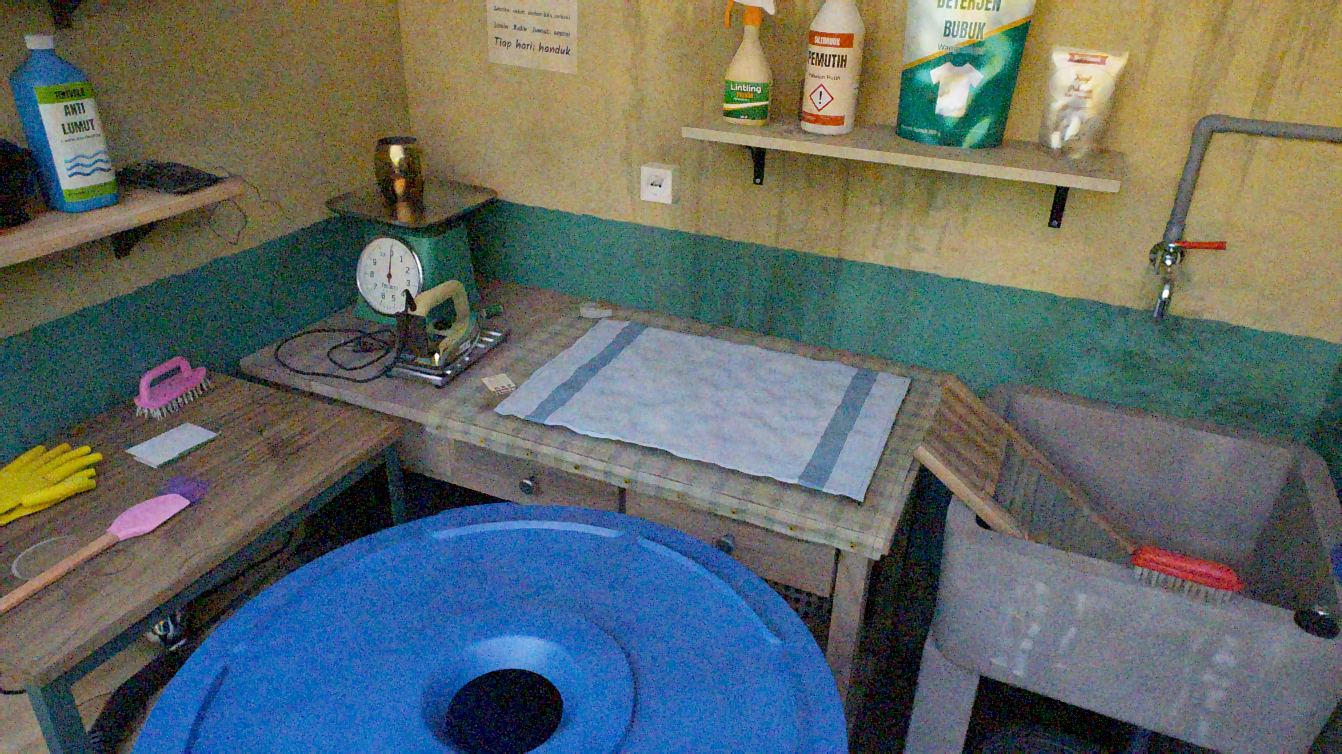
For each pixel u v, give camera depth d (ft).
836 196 5.717
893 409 5.289
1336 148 4.574
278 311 6.057
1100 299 5.315
